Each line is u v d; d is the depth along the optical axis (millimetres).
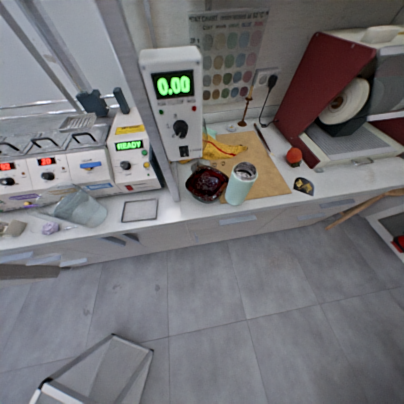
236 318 989
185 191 541
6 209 488
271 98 743
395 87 449
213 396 806
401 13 535
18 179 420
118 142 451
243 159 622
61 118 539
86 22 432
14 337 969
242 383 829
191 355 898
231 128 735
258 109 769
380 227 1257
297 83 586
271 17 494
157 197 530
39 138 406
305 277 1112
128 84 191
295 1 471
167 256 1228
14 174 418
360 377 829
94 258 973
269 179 556
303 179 556
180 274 1149
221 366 868
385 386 809
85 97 468
